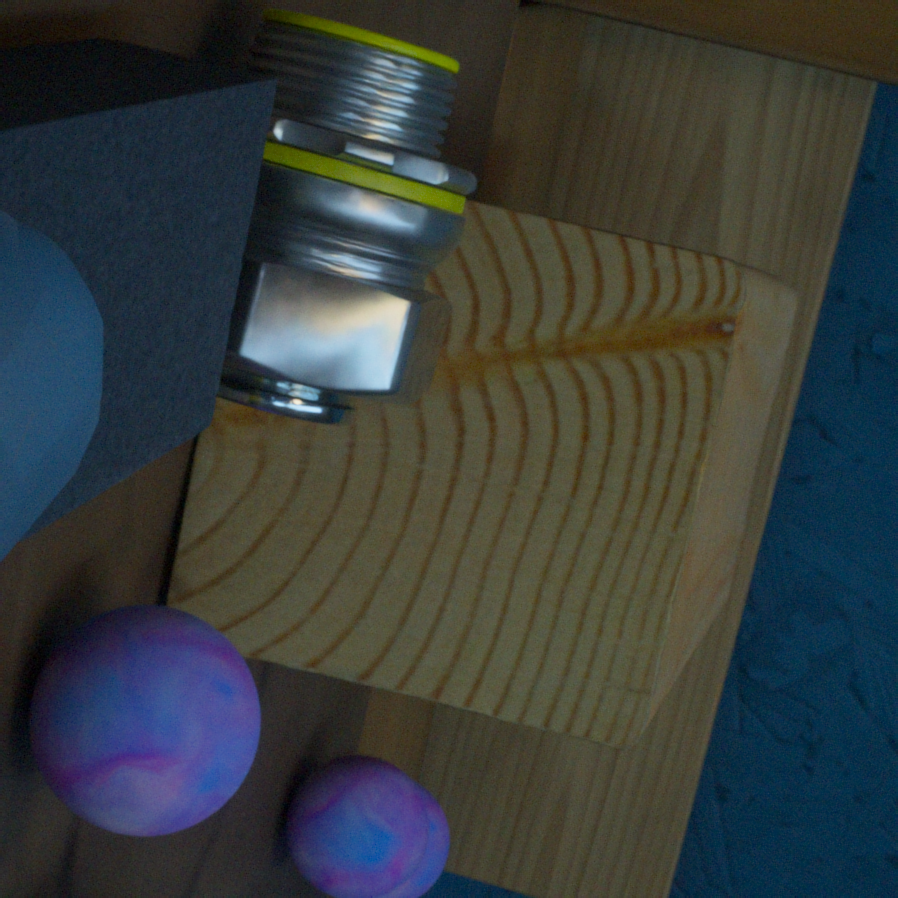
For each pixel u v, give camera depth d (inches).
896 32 22.87
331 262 13.45
